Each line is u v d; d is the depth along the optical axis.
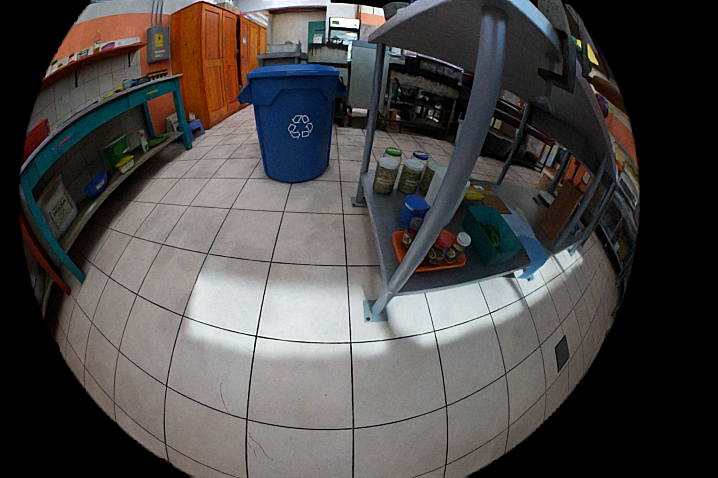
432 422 0.239
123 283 0.508
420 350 0.485
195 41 1.434
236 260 0.763
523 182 1.622
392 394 0.366
